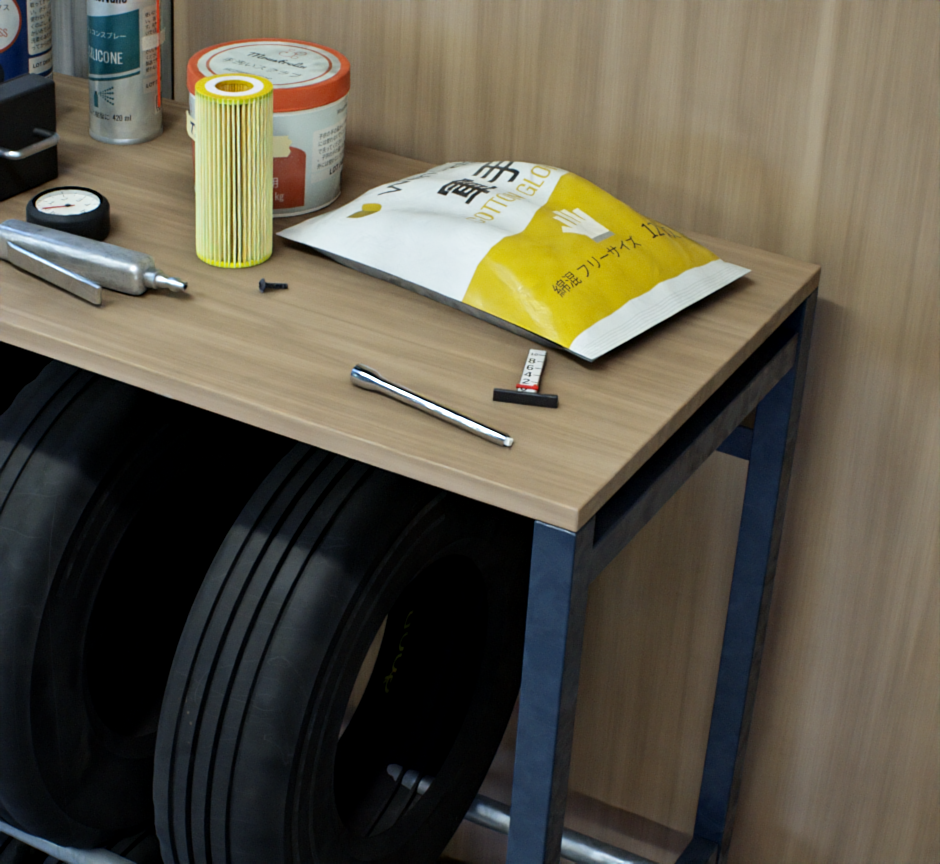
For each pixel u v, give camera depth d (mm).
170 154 1710
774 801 1885
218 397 1346
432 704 1934
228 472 1806
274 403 1334
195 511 1995
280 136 1558
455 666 1938
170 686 1511
